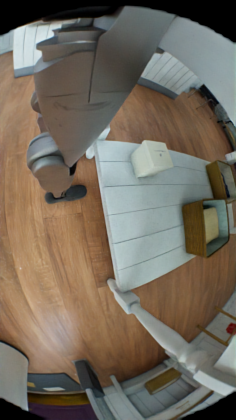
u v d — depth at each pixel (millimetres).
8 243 462
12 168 485
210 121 1507
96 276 599
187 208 543
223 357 52
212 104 1172
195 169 672
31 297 471
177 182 588
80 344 515
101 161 453
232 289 1359
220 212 621
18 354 313
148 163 406
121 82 68
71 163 229
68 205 580
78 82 59
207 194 701
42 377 323
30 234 506
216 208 644
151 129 821
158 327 235
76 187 570
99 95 81
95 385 289
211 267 993
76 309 544
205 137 1212
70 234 573
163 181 551
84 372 378
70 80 55
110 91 78
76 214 590
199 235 483
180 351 140
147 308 692
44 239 529
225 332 748
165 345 177
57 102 77
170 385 355
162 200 538
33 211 519
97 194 634
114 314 612
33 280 488
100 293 597
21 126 496
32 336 423
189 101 1299
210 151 1196
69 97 75
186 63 59
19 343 373
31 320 445
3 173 466
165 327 227
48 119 101
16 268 464
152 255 499
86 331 543
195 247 506
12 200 483
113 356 572
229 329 653
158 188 536
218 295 1102
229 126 1758
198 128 1174
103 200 472
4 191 468
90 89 70
